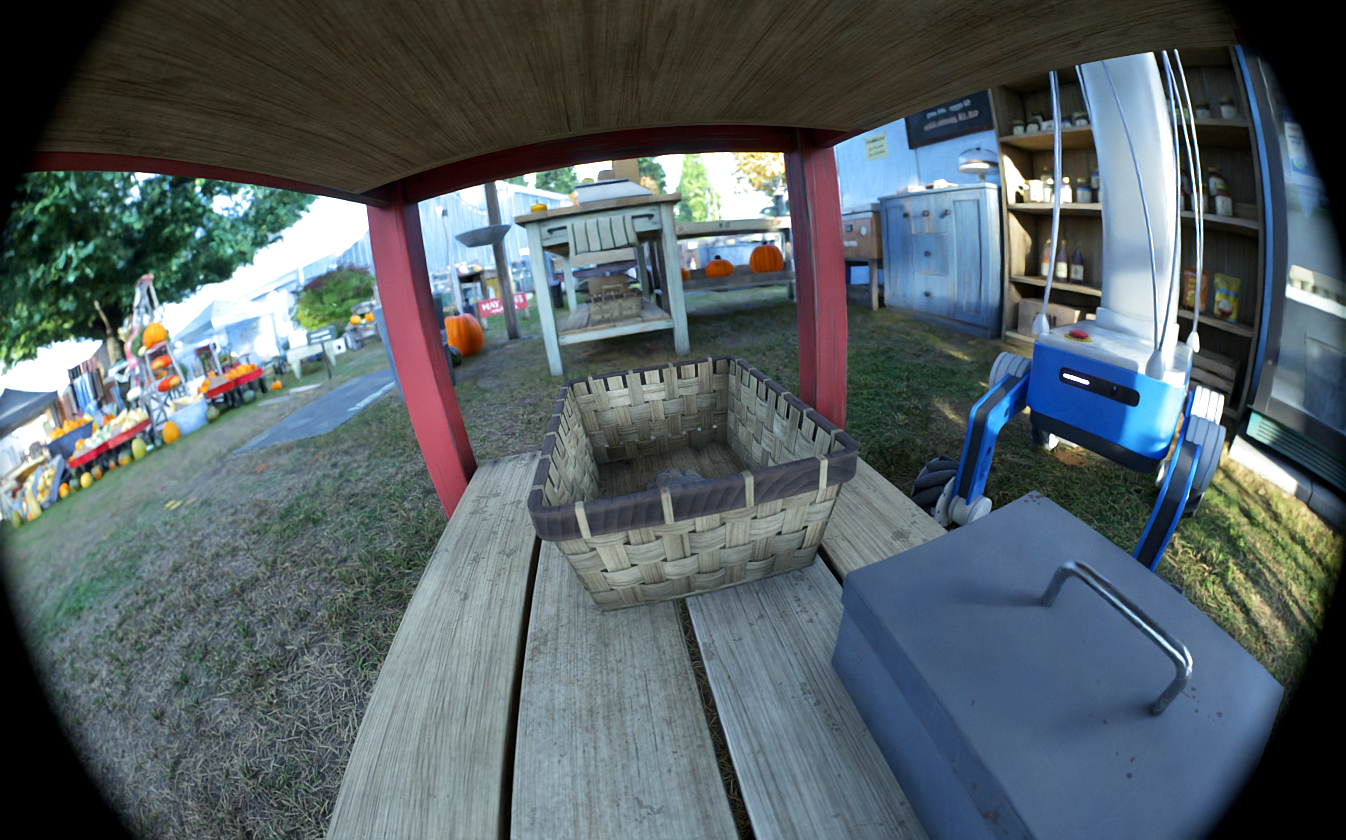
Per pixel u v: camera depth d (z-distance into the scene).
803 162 0.488
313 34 0.084
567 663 0.254
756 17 0.165
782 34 0.185
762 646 0.253
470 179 0.445
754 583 0.314
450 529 0.428
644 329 1.881
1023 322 1.486
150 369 1.999
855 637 0.191
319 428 1.612
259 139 0.138
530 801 0.152
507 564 0.366
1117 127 0.275
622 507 0.243
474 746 0.184
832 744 0.171
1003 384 0.494
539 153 0.450
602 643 0.271
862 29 0.166
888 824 0.115
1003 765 0.077
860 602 0.185
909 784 0.124
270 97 0.108
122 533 0.603
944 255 1.826
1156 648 0.075
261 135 0.135
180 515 0.774
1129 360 0.285
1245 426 0.376
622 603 0.302
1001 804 0.065
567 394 0.479
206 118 0.084
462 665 0.248
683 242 13.216
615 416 0.536
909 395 1.131
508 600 0.319
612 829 0.138
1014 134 1.206
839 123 0.368
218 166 0.132
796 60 0.222
